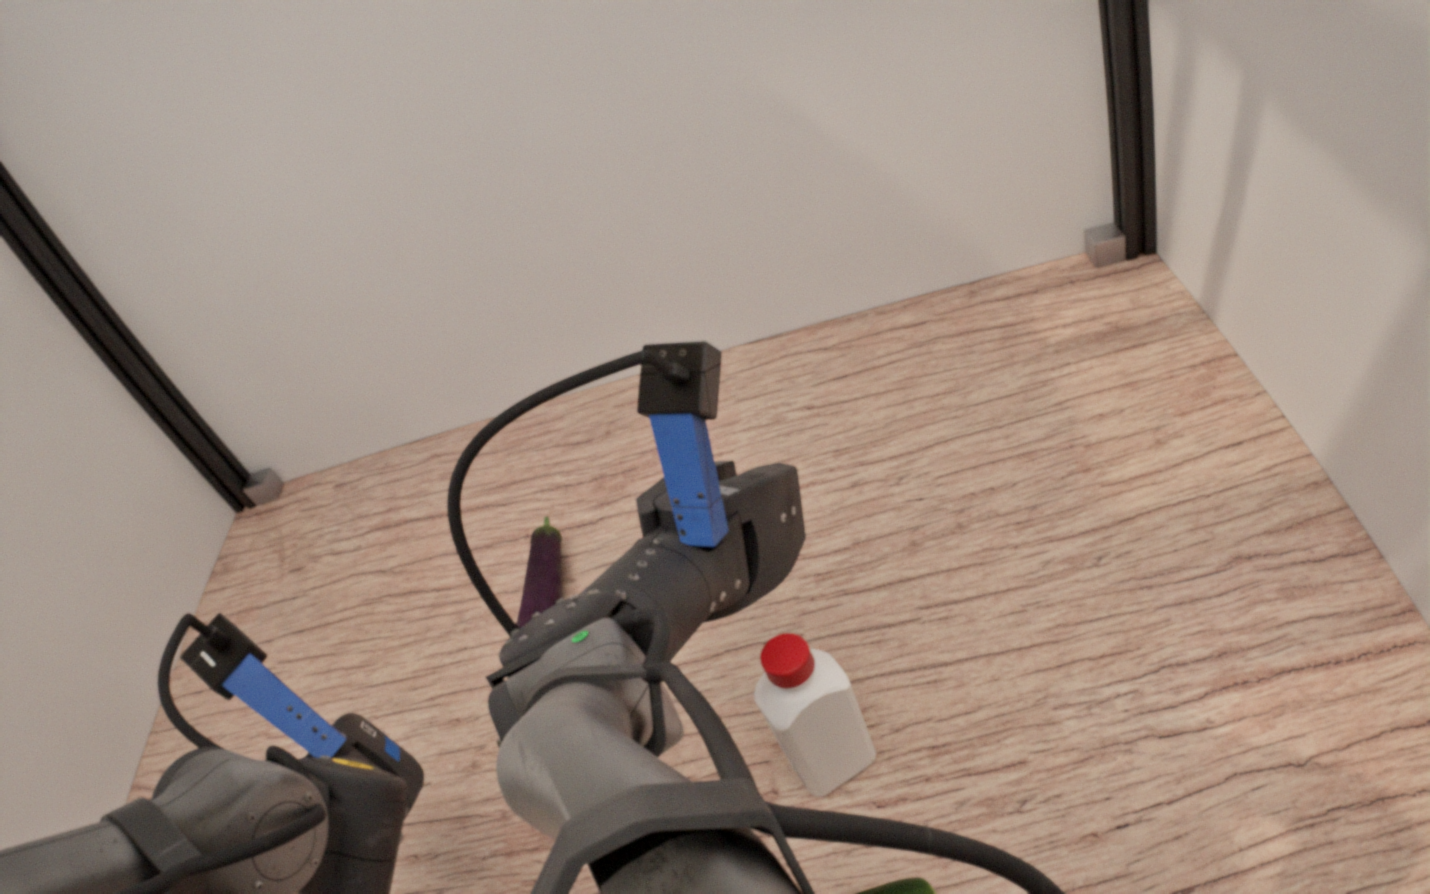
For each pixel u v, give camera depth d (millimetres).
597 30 830
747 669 771
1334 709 569
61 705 828
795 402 1001
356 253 985
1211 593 673
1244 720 591
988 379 931
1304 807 531
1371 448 621
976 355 963
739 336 1100
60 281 926
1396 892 467
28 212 885
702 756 722
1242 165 711
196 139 868
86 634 891
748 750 714
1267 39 597
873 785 658
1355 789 524
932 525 819
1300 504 698
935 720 680
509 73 855
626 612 450
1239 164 716
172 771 380
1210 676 625
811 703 578
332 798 424
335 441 1181
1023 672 684
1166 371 857
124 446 1024
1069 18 832
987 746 650
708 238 1003
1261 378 799
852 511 862
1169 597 684
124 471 1014
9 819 720
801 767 625
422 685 872
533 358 1106
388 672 899
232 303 1017
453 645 898
